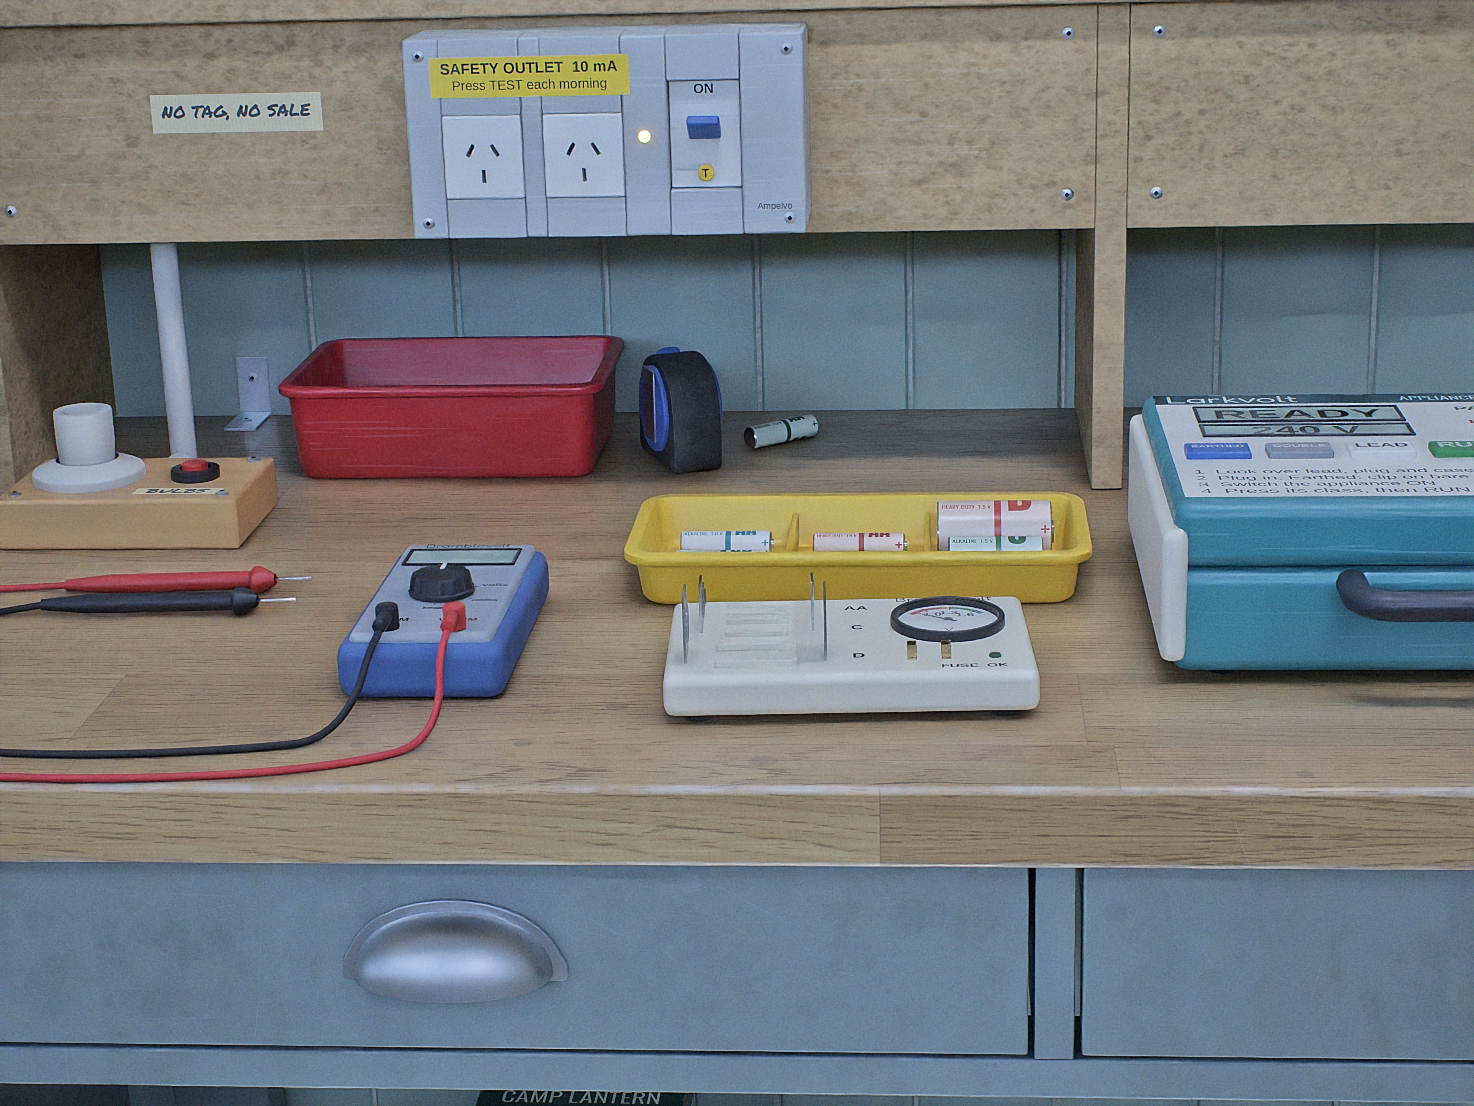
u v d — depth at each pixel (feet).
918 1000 3.763
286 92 4.797
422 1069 3.872
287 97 4.798
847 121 4.730
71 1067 3.919
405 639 3.912
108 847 3.668
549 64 4.560
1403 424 4.185
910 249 5.462
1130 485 4.460
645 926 3.762
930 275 5.462
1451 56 4.608
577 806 3.589
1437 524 3.781
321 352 5.368
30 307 5.168
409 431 5.090
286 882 3.786
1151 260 5.415
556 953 3.779
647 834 3.594
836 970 3.759
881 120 4.724
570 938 3.777
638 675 4.003
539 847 3.613
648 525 4.453
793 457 5.202
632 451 5.284
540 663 4.070
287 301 5.593
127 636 4.256
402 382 5.482
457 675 3.901
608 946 3.776
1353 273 5.389
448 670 3.900
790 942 3.751
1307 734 3.685
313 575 4.545
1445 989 3.691
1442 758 3.584
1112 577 4.399
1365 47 4.615
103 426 4.782
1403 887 3.648
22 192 4.896
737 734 3.751
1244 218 4.726
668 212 4.627
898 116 4.720
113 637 4.254
